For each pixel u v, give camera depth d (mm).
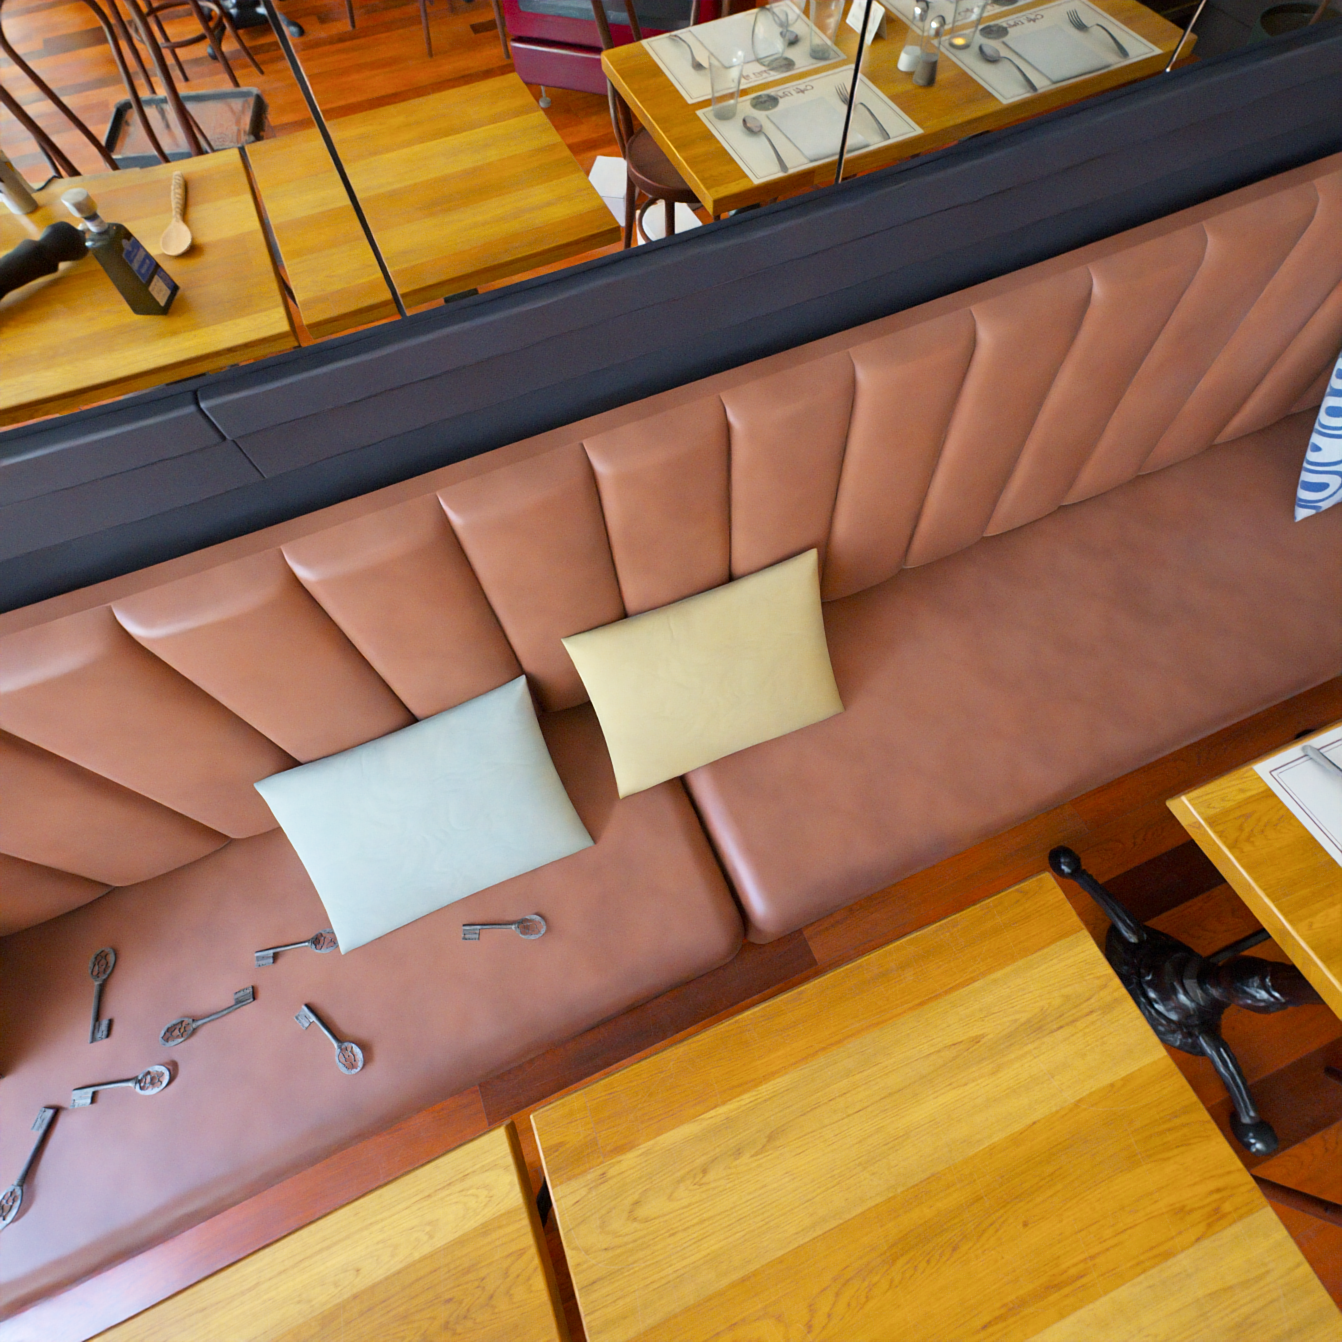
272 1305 640
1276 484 1339
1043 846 1542
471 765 983
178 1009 998
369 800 954
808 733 1151
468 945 1023
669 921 1032
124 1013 999
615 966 1007
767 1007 729
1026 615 1232
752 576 1021
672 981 1020
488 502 758
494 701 1000
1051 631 1216
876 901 1504
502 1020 979
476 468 768
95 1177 918
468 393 729
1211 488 1341
